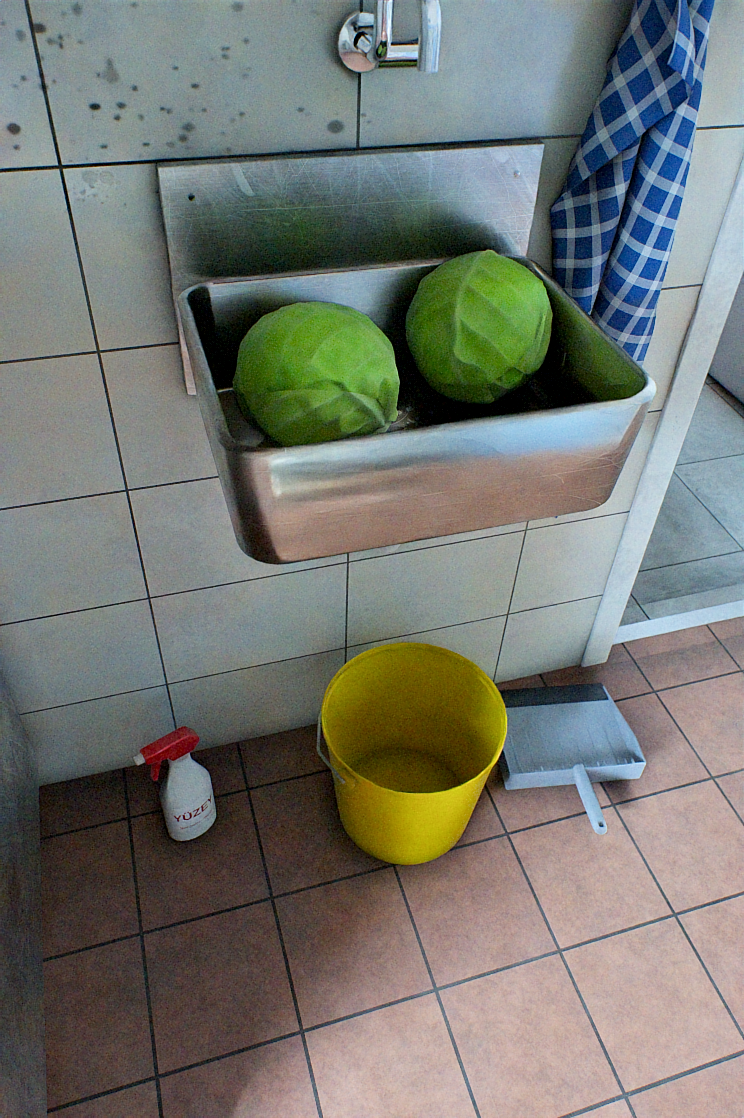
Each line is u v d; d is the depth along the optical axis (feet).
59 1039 3.852
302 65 2.715
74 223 2.832
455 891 4.430
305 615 4.469
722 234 3.599
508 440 2.529
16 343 3.045
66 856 4.483
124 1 2.466
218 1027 3.914
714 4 2.969
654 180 3.045
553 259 3.357
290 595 4.334
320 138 2.881
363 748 4.908
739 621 5.925
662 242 3.191
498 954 4.204
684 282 3.740
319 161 2.873
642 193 3.085
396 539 2.707
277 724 5.039
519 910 4.370
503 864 4.549
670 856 4.621
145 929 4.224
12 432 3.273
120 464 3.513
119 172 2.767
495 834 4.674
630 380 2.739
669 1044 3.938
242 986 4.048
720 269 3.718
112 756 4.783
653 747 5.132
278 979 4.077
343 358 2.635
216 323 3.113
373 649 4.486
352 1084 3.768
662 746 5.140
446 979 4.108
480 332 2.892
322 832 4.642
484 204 3.153
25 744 4.251
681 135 2.954
